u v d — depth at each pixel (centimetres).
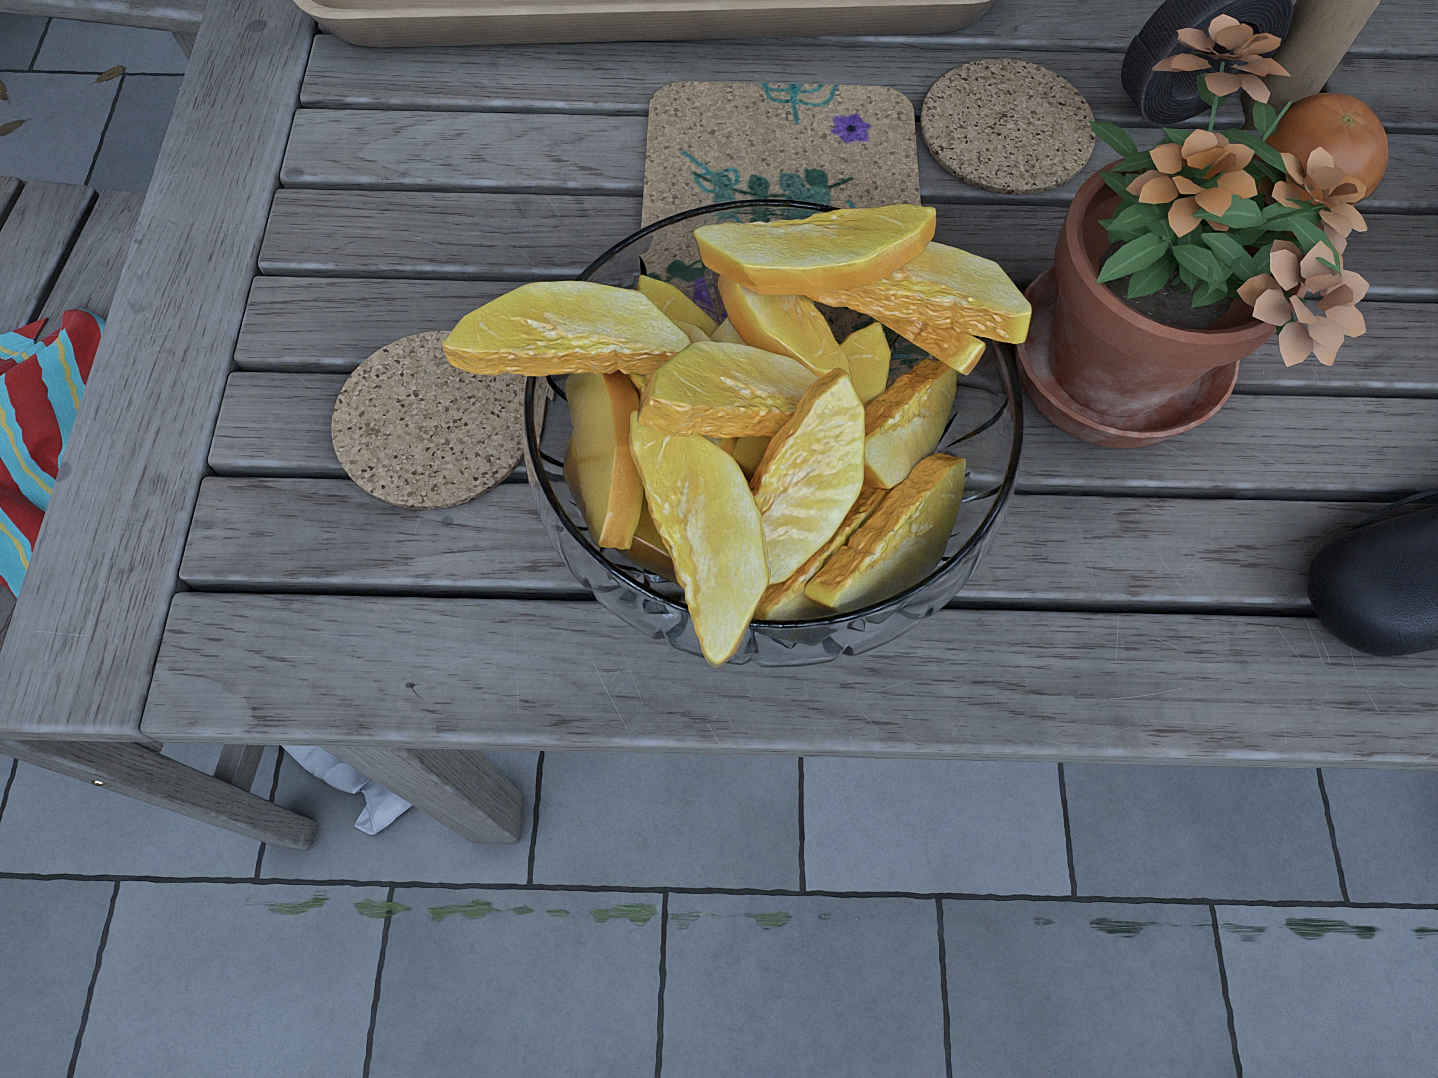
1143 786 117.4
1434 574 43.8
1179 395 51.3
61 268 93.5
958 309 40.4
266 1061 105.1
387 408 50.4
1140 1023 107.4
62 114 156.8
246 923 110.4
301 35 61.3
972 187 57.2
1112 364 46.0
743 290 42.1
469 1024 106.7
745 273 41.0
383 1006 107.3
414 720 44.7
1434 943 110.9
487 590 48.0
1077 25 62.5
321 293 53.8
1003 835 115.0
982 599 47.8
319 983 108.1
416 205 56.3
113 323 52.8
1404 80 60.9
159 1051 105.3
